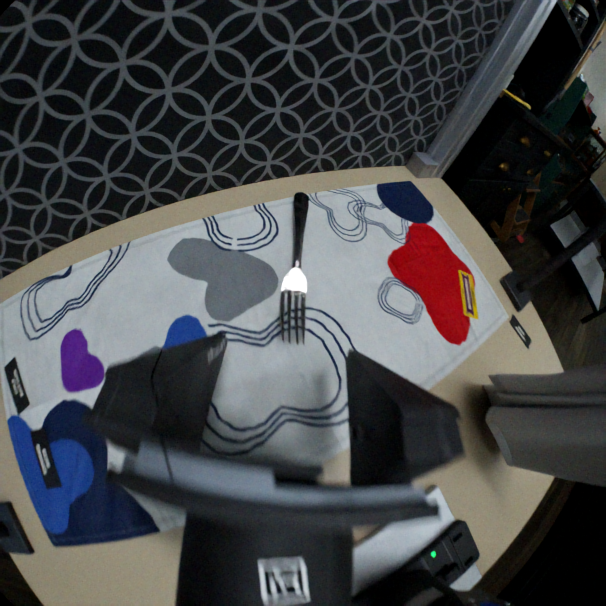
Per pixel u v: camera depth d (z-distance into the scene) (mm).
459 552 159
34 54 51
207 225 279
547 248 1959
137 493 50
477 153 710
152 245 253
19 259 190
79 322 200
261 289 259
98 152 173
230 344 230
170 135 206
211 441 191
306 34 163
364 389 128
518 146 678
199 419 121
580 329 1593
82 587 77
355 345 256
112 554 116
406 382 114
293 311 257
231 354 226
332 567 52
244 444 196
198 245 265
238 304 248
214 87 183
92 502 135
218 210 292
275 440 203
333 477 199
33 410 149
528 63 659
